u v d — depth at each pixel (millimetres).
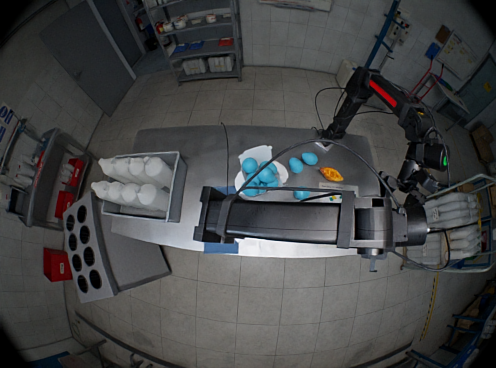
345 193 172
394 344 898
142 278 886
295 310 1235
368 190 706
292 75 2180
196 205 718
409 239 161
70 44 819
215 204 237
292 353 1064
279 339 1136
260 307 1264
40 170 873
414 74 1597
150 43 2650
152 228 689
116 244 821
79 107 1629
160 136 853
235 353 1091
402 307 1081
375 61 1725
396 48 1342
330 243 171
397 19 846
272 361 1041
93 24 960
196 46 1657
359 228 165
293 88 2075
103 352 920
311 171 749
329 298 1248
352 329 1096
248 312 1251
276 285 1328
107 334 1060
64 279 1134
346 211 166
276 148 793
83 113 1746
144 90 2267
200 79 2227
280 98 2010
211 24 1301
